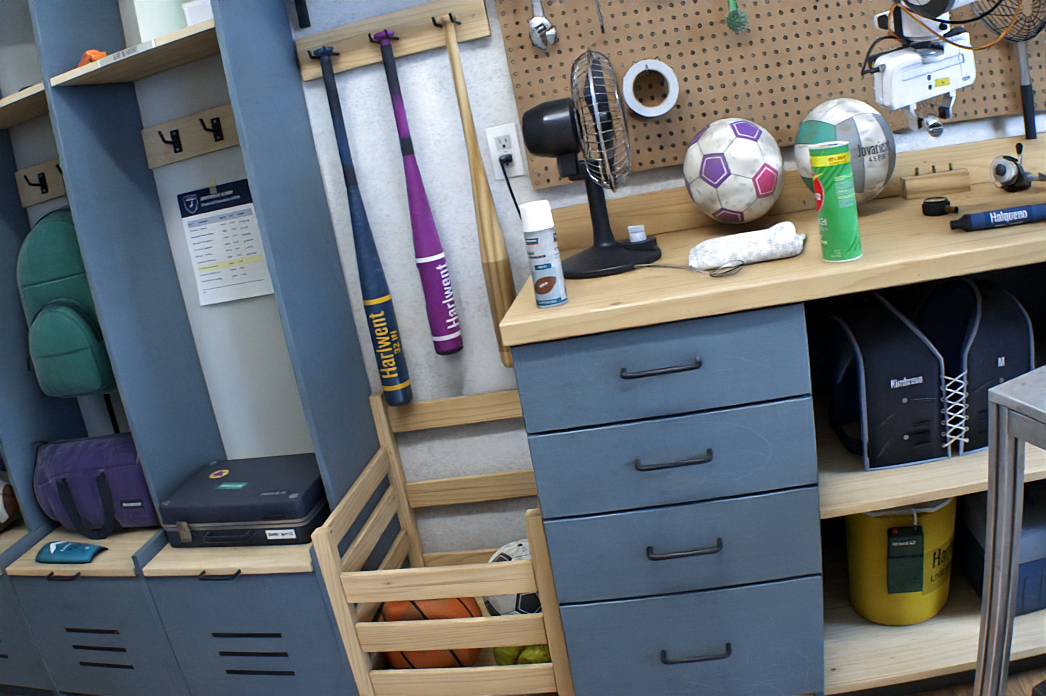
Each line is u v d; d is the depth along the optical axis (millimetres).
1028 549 1396
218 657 1813
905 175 1680
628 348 1339
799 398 1301
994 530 1053
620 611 1462
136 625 1847
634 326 1313
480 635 1641
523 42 1785
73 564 1865
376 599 1671
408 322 2038
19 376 2080
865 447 1441
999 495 1027
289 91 1850
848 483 1431
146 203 2022
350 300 2039
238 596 1749
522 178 1892
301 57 1901
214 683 1839
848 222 1249
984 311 1371
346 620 1697
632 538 1421
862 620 1600
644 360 1339
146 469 1884
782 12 1654
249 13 1696
